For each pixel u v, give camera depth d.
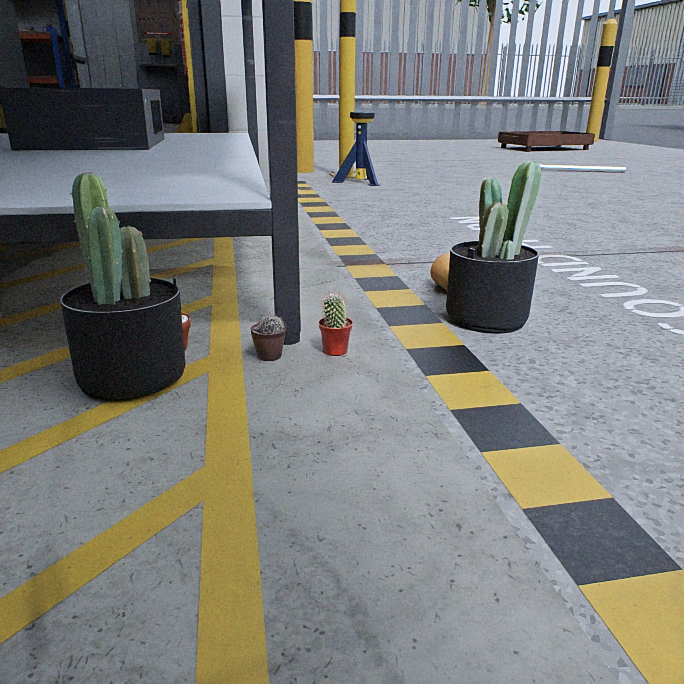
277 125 0.817
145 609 0.461
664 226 1.842
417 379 0.838
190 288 1.221
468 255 0.967
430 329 1.015
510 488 0.605
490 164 3.474
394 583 0.487
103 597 0.472
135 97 1.569
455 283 1.004
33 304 1.122
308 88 2.894
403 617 0.456
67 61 5.929
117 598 0.471
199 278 1.288
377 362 0.890
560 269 1.372
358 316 1.074
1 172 1.139
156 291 0.808
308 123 2.957
